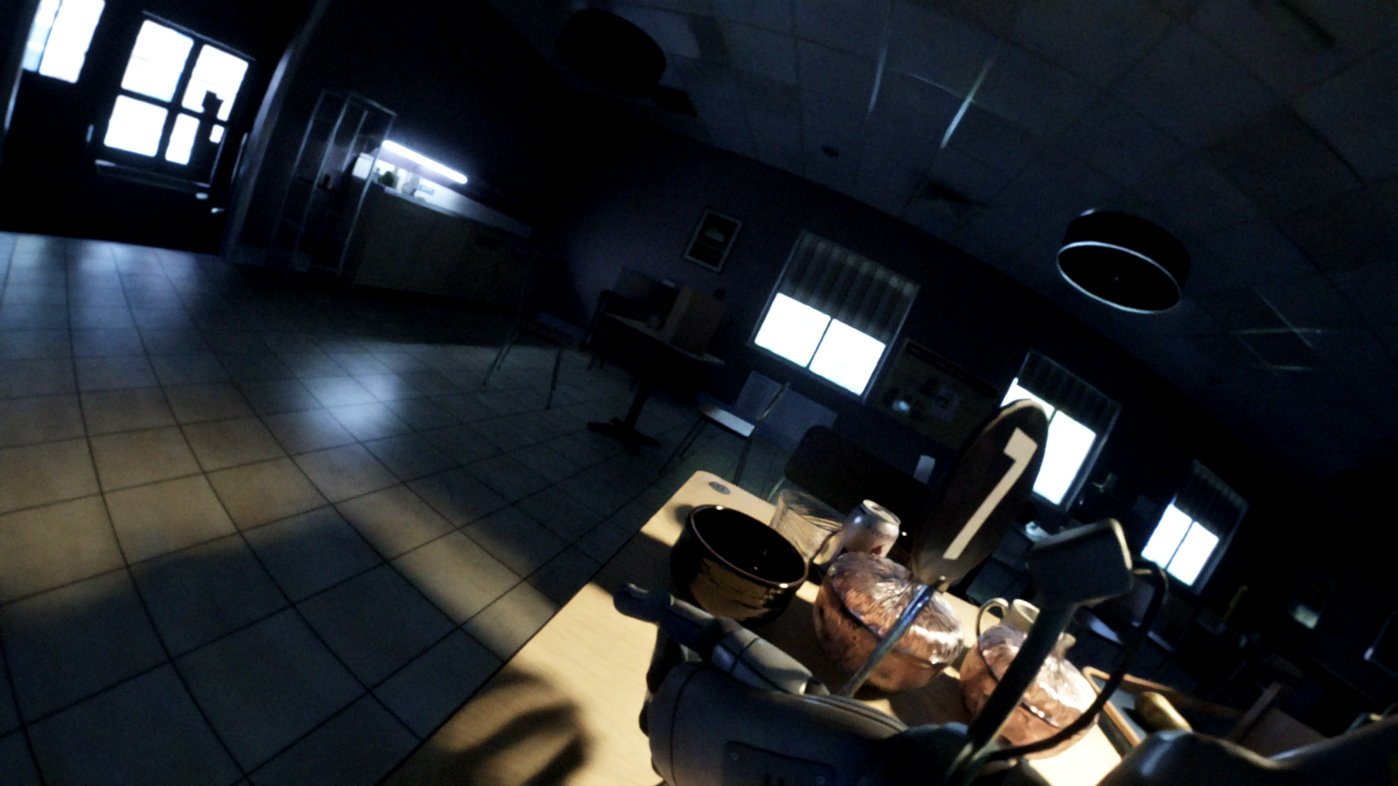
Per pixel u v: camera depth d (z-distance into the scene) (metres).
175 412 0.897
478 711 0.182
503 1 2.806
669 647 0.175
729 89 3.291
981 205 3.109
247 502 0.854
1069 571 0.084
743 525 0.425
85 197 1.497
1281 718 0.312
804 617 0.415
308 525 0.936
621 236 5.172
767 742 0.118
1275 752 0.287
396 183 3.073
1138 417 3.783
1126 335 3.444
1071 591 0.083
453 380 2.395
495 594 1.120
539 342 4.361
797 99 3.008
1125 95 1.275
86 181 1.705
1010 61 1.563
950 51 1.740
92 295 0.946
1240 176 1.114
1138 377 3.747
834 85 2.597
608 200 5.171
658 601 0.187
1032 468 0.131
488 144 3.945
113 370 0.803
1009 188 2.641
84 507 0.469
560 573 1.351
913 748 0.096
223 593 0.612
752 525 0.424
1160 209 1.742
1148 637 2.152
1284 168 0.874
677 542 0.366
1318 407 1.741
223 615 0.575
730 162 4.746
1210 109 0.983
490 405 2.334
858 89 2.512
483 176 4.092
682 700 0.139
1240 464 3.346
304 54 1.878
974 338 4.268
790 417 4.783
